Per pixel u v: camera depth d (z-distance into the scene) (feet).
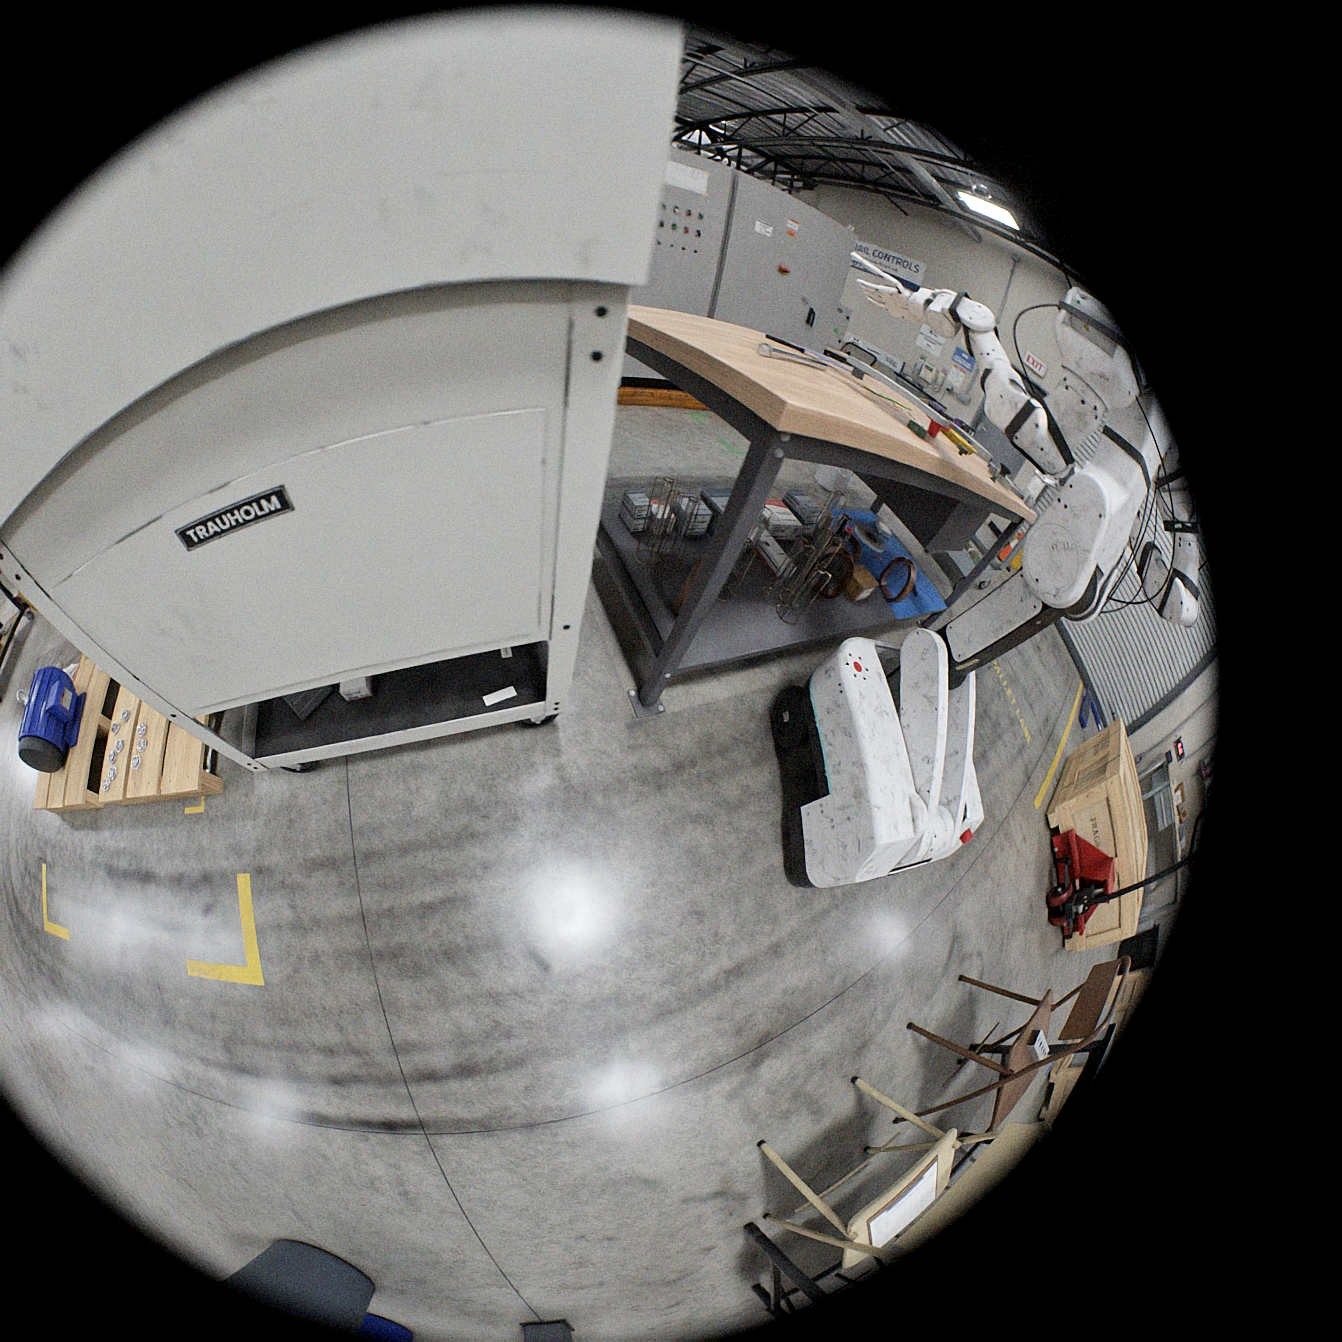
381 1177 1.252
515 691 3.054
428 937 2.579
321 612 1.512
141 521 0.812
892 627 4.305
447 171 0.289
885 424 1.225
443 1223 0.965
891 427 1.229
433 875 2.833
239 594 1.267
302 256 0.379
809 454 1.395
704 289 4.797
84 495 0.590
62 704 2.387
